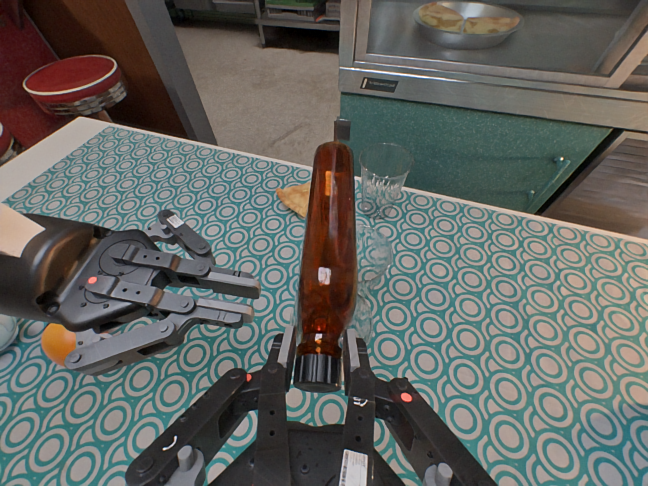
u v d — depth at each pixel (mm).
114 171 647
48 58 1394
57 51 1426
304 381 163
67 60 1180
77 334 173
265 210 560
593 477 308
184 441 105
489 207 548
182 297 186
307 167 636
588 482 306
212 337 413
